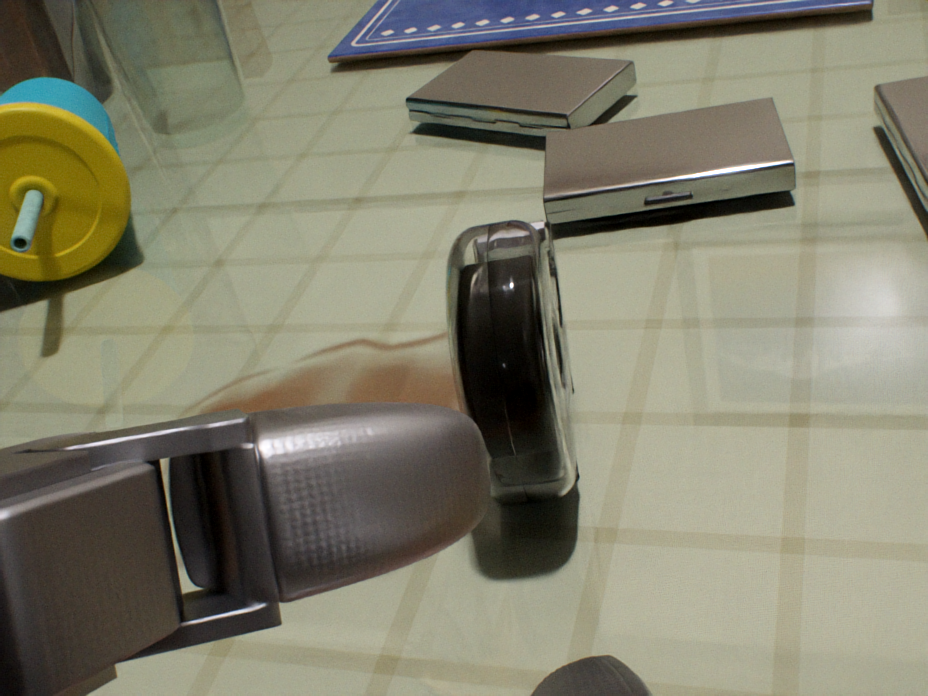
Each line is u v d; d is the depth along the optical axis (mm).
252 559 131
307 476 131
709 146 429
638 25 569
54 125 454
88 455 120
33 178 462
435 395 359
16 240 423
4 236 471
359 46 635
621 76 509
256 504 130
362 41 640
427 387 364
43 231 474
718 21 555
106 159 466
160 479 131
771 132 427
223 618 130
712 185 415
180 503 140
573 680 114
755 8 551
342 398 369
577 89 500
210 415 138
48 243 477
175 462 140
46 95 491
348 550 133
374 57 625
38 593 105
